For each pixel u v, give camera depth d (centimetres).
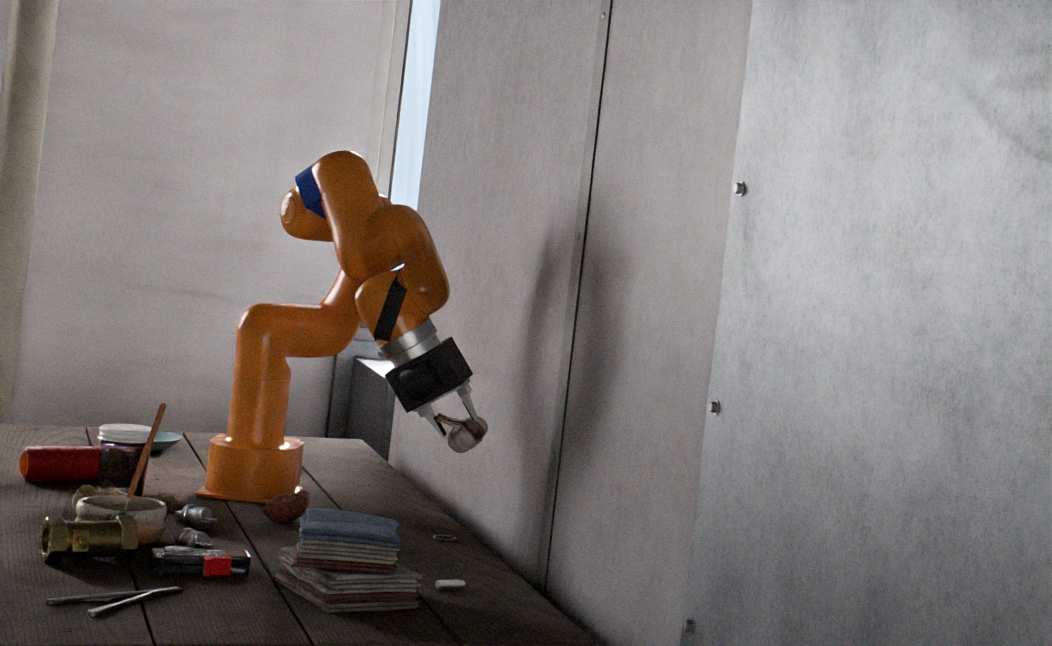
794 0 187.6
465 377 250.4
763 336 186.0
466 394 250.7
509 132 286.9
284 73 426.0
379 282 246.5
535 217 268.8
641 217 226.2
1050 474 135.2
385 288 246.0
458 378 248.0
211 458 265.8
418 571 231.5
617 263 232.7
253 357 265.8
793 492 175.6
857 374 165.8
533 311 264.8
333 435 432.4
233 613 200.5
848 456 165.7
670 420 209.9
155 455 293.5
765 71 192.7
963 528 145.8
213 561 216.9
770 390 183.0
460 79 320.4
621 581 219.3
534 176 271.5
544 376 256.6
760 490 182.8
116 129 410.6
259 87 423.7
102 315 411.4
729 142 202.1
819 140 178.5
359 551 207.9
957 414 148.5
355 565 207.9
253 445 265.8
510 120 287.1
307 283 430.8
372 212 252.7
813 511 171.2
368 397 413.6
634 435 220.4
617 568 221.1
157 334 416.7
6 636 181.7
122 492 246.1
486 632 204.7
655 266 219.8
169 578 213.1
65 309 407.9
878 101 167.5
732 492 189.2
